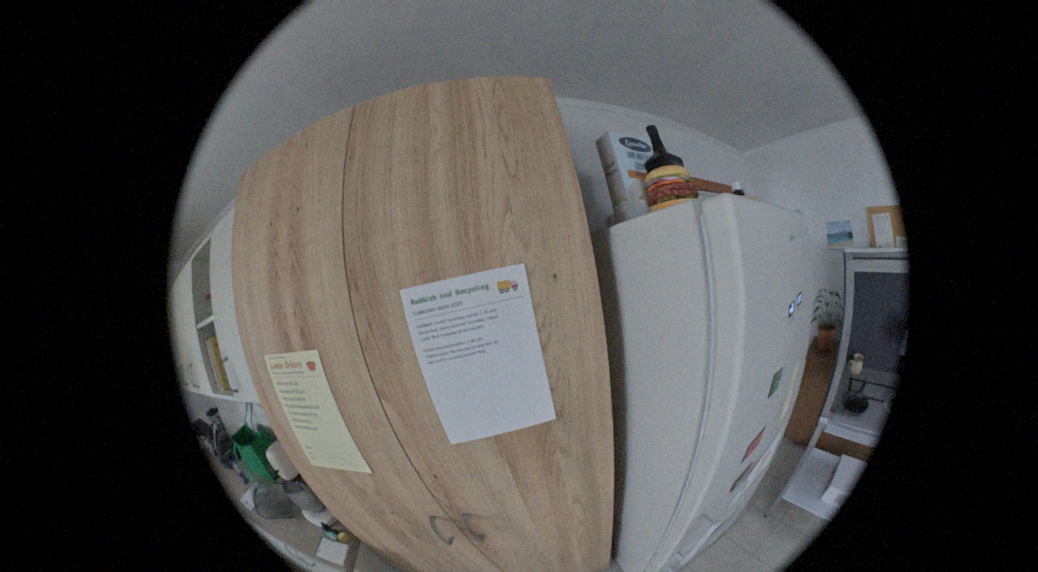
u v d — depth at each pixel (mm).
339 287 311
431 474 358
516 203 388
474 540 382
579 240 419
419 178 342
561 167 406
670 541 289
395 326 343
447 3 232
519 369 398
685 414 320
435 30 327
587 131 901
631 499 507
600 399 445
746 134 961
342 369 313
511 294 390
